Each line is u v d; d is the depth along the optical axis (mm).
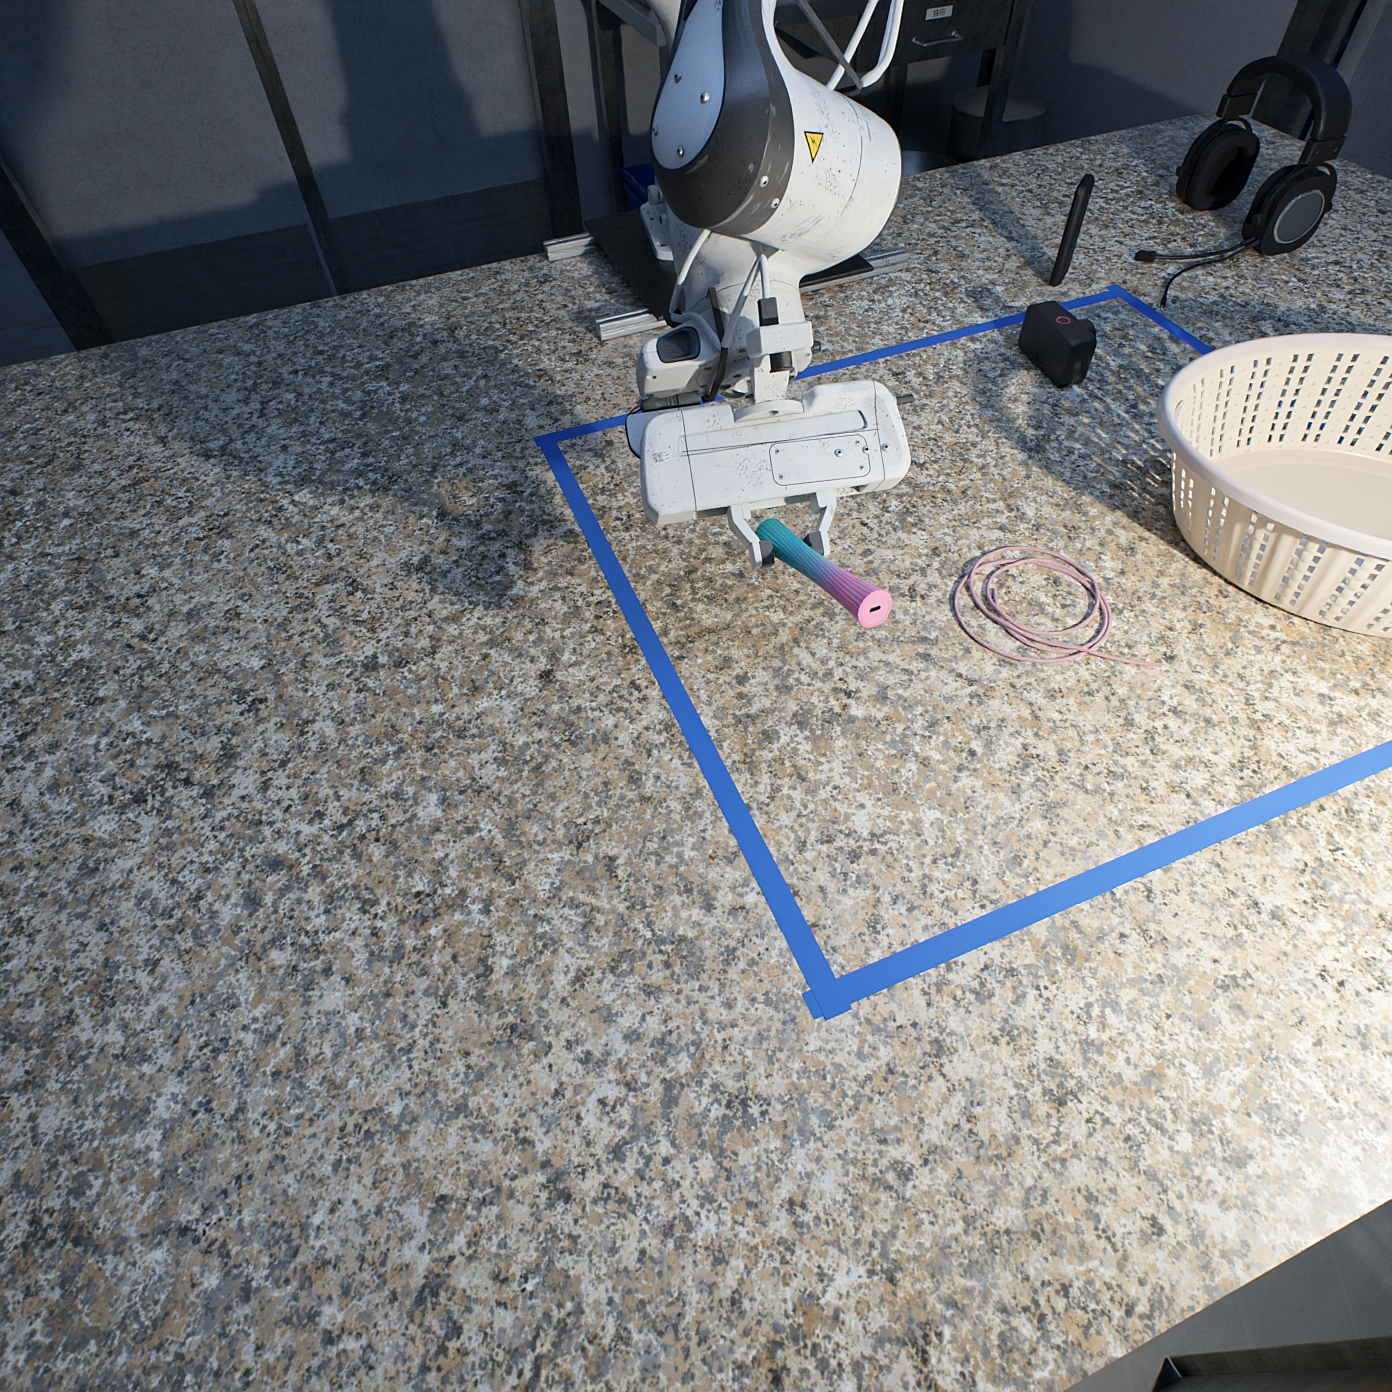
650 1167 503
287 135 2288
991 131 2338
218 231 2381
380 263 2595
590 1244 480
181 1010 567
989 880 608
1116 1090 521
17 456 953
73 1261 482
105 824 657
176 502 895
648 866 622
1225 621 753
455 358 1053
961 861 618
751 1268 471
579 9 2286
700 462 632
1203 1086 521
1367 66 1989
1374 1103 513
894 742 683
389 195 2477
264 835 647
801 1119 516
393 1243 483
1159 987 559
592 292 1145
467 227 2617
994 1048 538
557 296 1141
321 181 2390
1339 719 685
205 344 1090
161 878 627
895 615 768
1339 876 603
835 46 540
